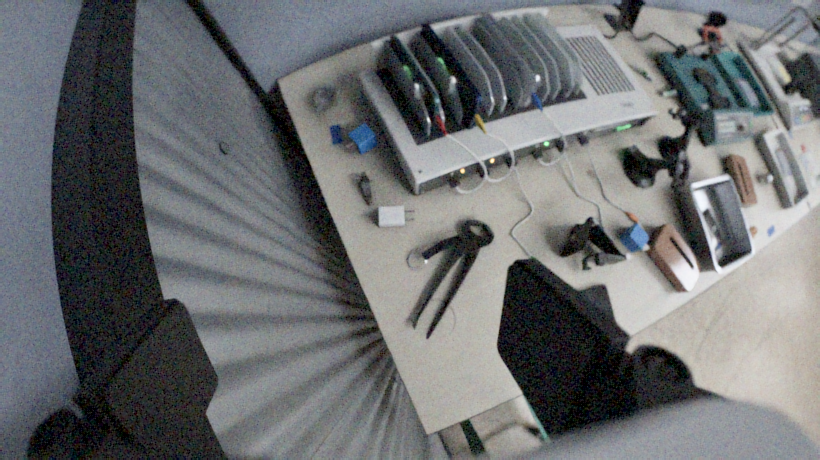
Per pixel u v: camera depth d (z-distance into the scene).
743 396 1.279
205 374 0.077
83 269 0.075
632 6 0.346
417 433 0.737
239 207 0.244
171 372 0.061
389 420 0.500
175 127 0.172
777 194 0.405
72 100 0.074
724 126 0.362
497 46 0.336
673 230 0.402
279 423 0.175
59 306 0.076
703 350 1.290
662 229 0.404
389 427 0.471
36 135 0.065
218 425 0.129
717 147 0.413
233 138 0.289
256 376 0.173
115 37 0.084
